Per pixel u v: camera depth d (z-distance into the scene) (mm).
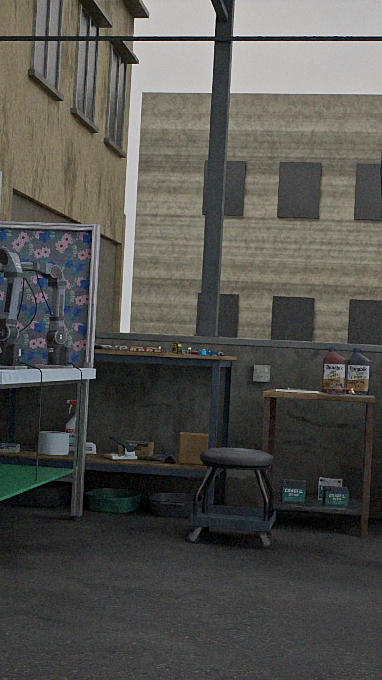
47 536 4217
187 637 2826
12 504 4989
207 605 3198
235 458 4203
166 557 3913
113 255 19464
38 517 4672
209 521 4204
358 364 4913
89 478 5422
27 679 2400
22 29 13431
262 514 4505
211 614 3090
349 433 5200
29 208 14371
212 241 5364
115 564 3737
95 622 2931
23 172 13761
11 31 13020
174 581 3509
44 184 14702
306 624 3031
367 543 4445
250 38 5312
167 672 2507
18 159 13534
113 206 18895
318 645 2815
